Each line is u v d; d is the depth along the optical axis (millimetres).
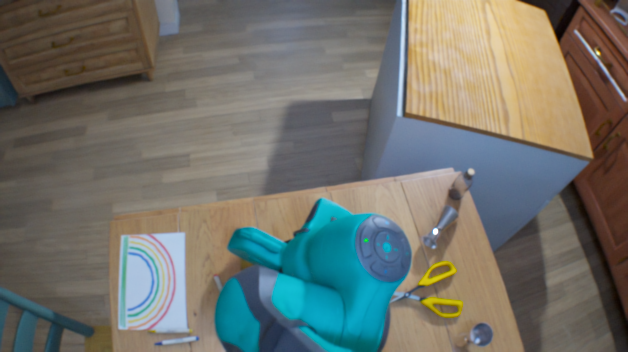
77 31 1610
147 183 1712
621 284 1317
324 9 2478
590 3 1339
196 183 1733
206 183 1737
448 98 1045
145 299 733
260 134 1900
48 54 1652
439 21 1240
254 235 521
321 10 2469
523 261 1625
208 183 1738
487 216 1359
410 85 1058
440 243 850
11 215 1543
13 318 1284
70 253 1491
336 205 549
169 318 718
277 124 1939
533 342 1415
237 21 2357
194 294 752
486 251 844
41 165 1709
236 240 553
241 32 2299
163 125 1891
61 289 1398
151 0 1937
